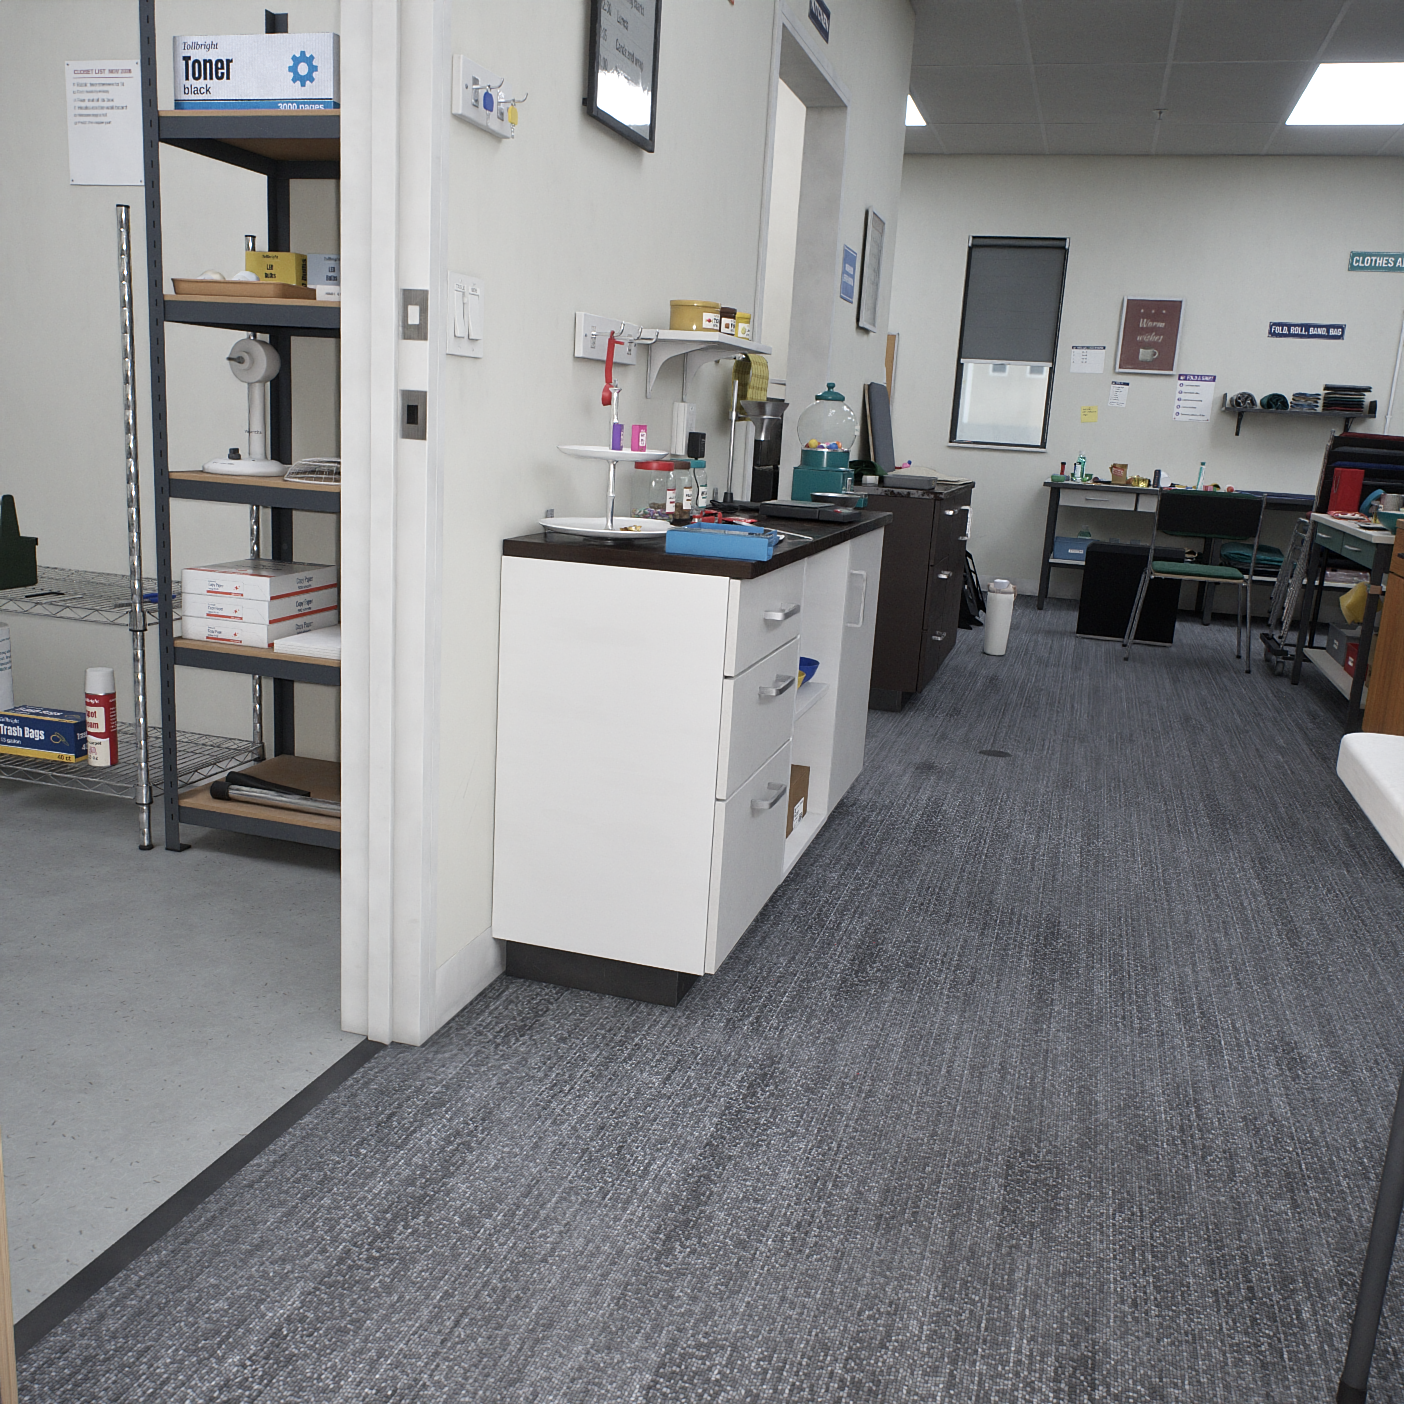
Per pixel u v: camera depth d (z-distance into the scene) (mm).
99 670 2986
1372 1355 1423
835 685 3102
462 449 2039
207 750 3221
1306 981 2594
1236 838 3513
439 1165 1795
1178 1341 1532
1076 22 5426
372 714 2006
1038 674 5738
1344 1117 2072
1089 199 7991
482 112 1937
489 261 2050
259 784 2984
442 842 2137
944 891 2976
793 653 2571
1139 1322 1561
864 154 4773
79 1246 1583
